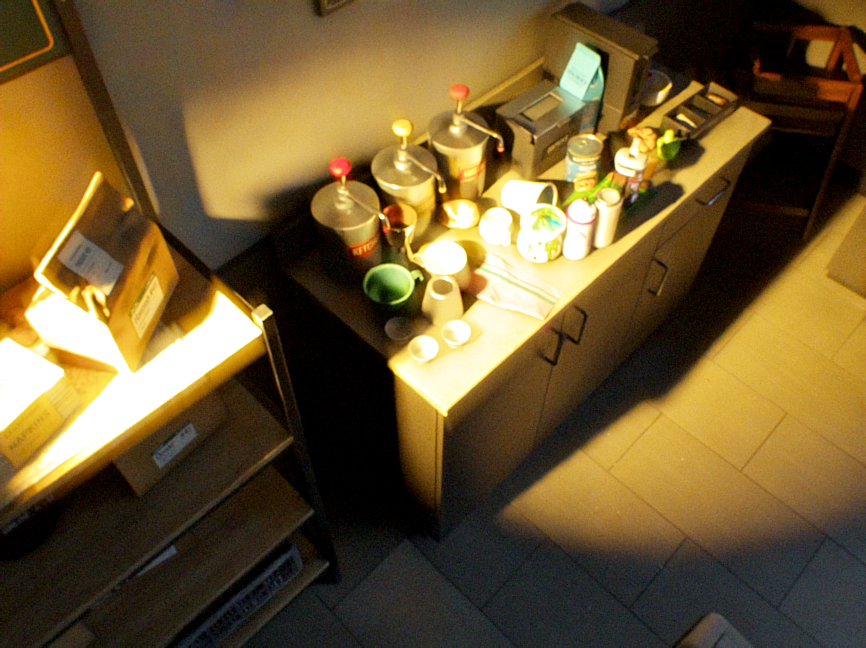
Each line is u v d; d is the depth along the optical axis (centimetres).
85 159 130.2
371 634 219.5
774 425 262.0
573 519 240.9
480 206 196.0
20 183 124.0
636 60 191.1
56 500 144.0
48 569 138.2
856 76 265.3
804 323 288.7
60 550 140.4
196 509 145.4
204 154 148.7
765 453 255.6
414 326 172.7
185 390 120.6
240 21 137.1
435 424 172.0
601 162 205.9
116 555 139.9
